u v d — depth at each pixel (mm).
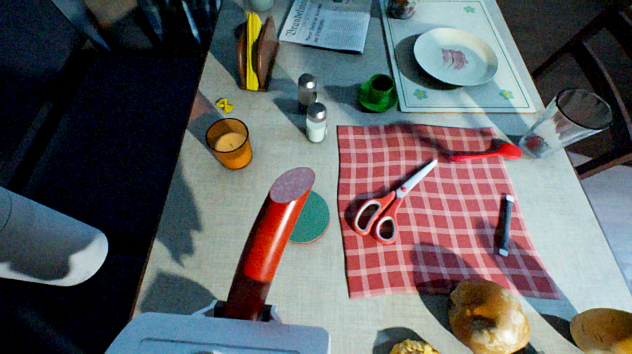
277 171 529
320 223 471
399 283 439
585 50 819
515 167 540
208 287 434
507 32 726
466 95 619
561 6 2012
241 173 526
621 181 1362
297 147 555
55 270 377
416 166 538
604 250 468
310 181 327
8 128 828
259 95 616
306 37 695
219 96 613
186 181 517
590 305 429
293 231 464
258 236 308
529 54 1773
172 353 243
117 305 695
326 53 681
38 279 374
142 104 988
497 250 466
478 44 676
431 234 477
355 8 748
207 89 622
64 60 1012
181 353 247
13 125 841
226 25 724
